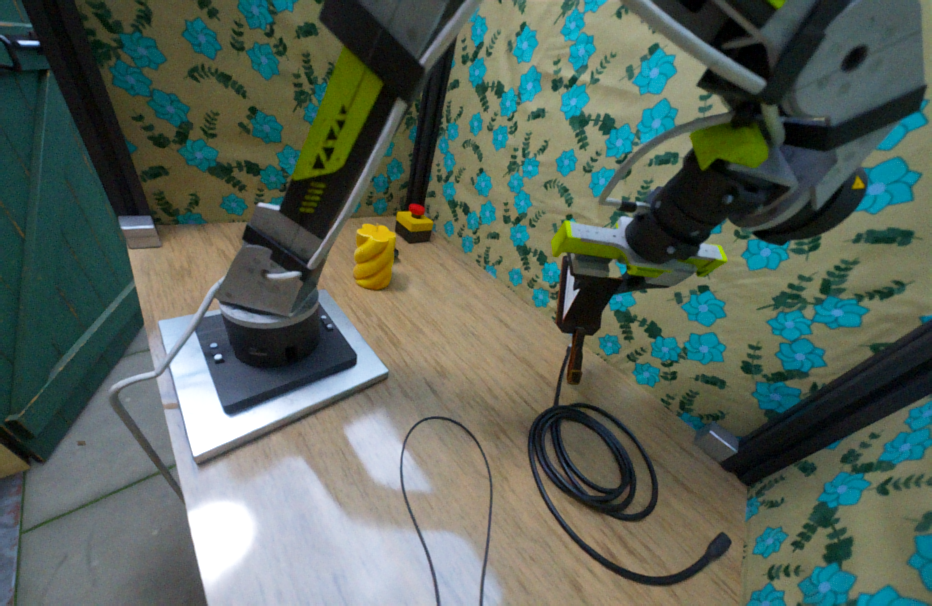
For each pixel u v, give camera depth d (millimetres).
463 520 292
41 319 845
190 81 442
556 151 538
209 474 263
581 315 410
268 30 464
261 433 297
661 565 311
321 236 244
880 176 309
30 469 875
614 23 432
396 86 177
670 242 260
